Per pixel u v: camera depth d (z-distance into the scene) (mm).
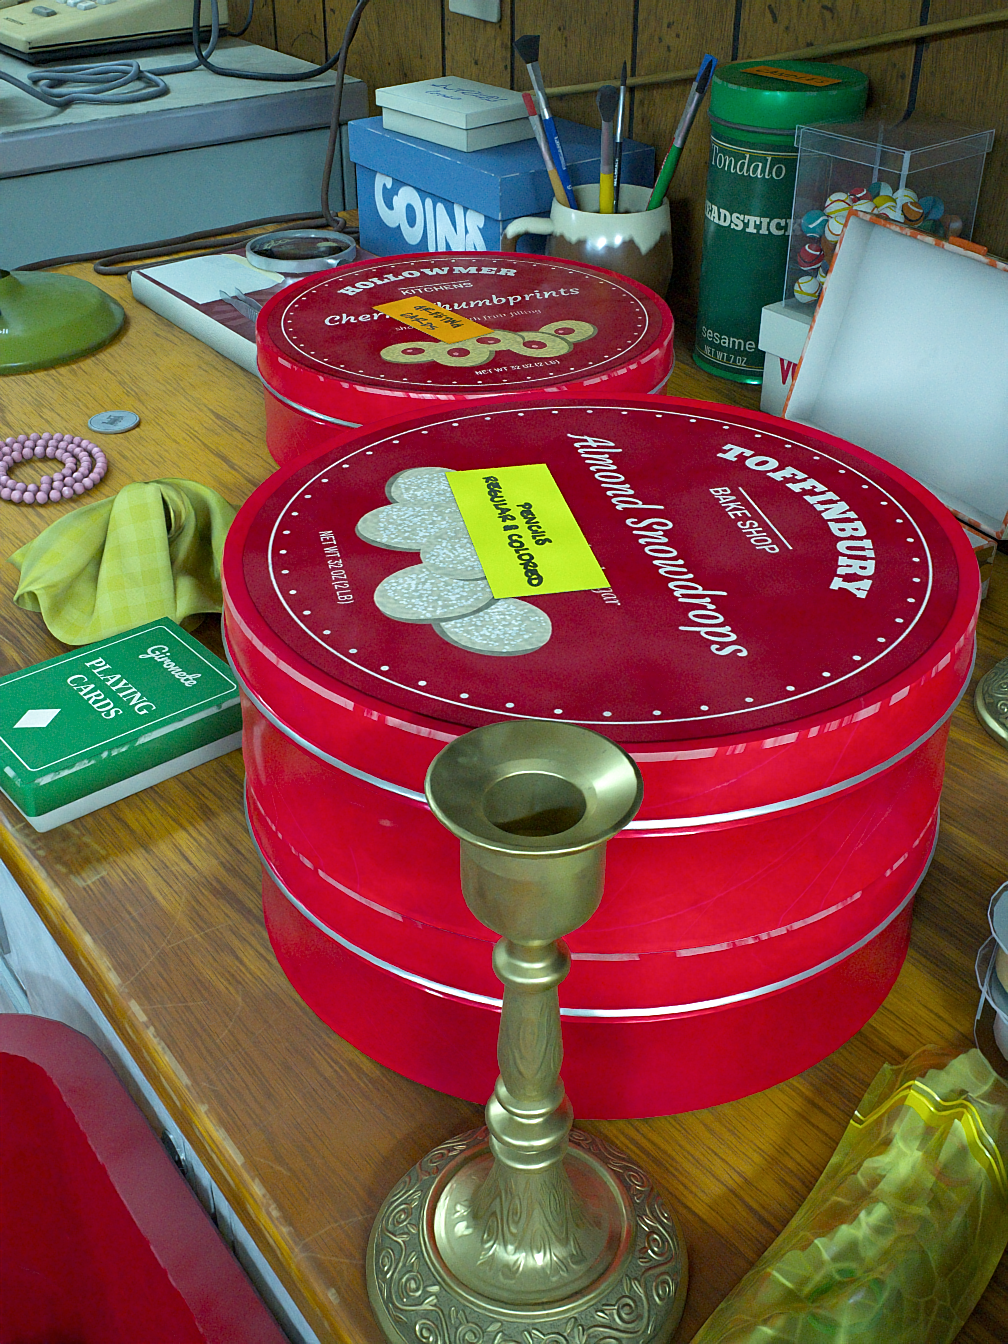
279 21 1473
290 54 1476
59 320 993
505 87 1209
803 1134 454
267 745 451
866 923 454
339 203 1352
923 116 843
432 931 430
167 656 632
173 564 691
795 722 393
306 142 1306
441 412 565
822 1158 447
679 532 483
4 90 1267
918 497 504
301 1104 464
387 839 420
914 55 879
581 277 916
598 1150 430
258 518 491
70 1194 742
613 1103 455
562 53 1138
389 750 399
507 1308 383
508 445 539
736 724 392
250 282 1054
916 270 770
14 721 591
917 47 877
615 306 872
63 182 1197
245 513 492
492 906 325
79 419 908
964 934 528
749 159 883
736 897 414
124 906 540
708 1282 412
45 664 626
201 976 511
